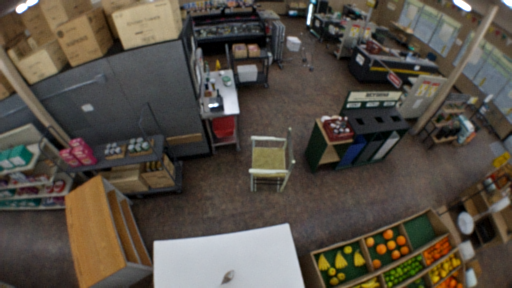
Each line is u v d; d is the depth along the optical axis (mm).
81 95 1782
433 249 1514
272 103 4139
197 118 2532
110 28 1752
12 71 1087
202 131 2749
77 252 1411
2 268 1528
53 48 1344
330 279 1584
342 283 1551
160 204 2730
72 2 1310
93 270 1338
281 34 4791
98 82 1694
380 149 2931
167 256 1509
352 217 2649
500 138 3785
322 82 4727
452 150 3475
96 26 1367
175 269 1446
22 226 2136
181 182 2744
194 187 2927
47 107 1711
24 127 1533
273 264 1509
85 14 1213
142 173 2285
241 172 3108
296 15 8195
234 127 3078
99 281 1301
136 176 2332
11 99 1377
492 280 1619
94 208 1728
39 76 1395
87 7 1594
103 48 1544
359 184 2984
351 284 1365
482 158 3337
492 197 1770
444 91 2653
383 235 1790
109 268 1381
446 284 1323
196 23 5138
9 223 2090
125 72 1756
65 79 1551
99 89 1809
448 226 1729
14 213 2243
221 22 5248
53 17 1222
